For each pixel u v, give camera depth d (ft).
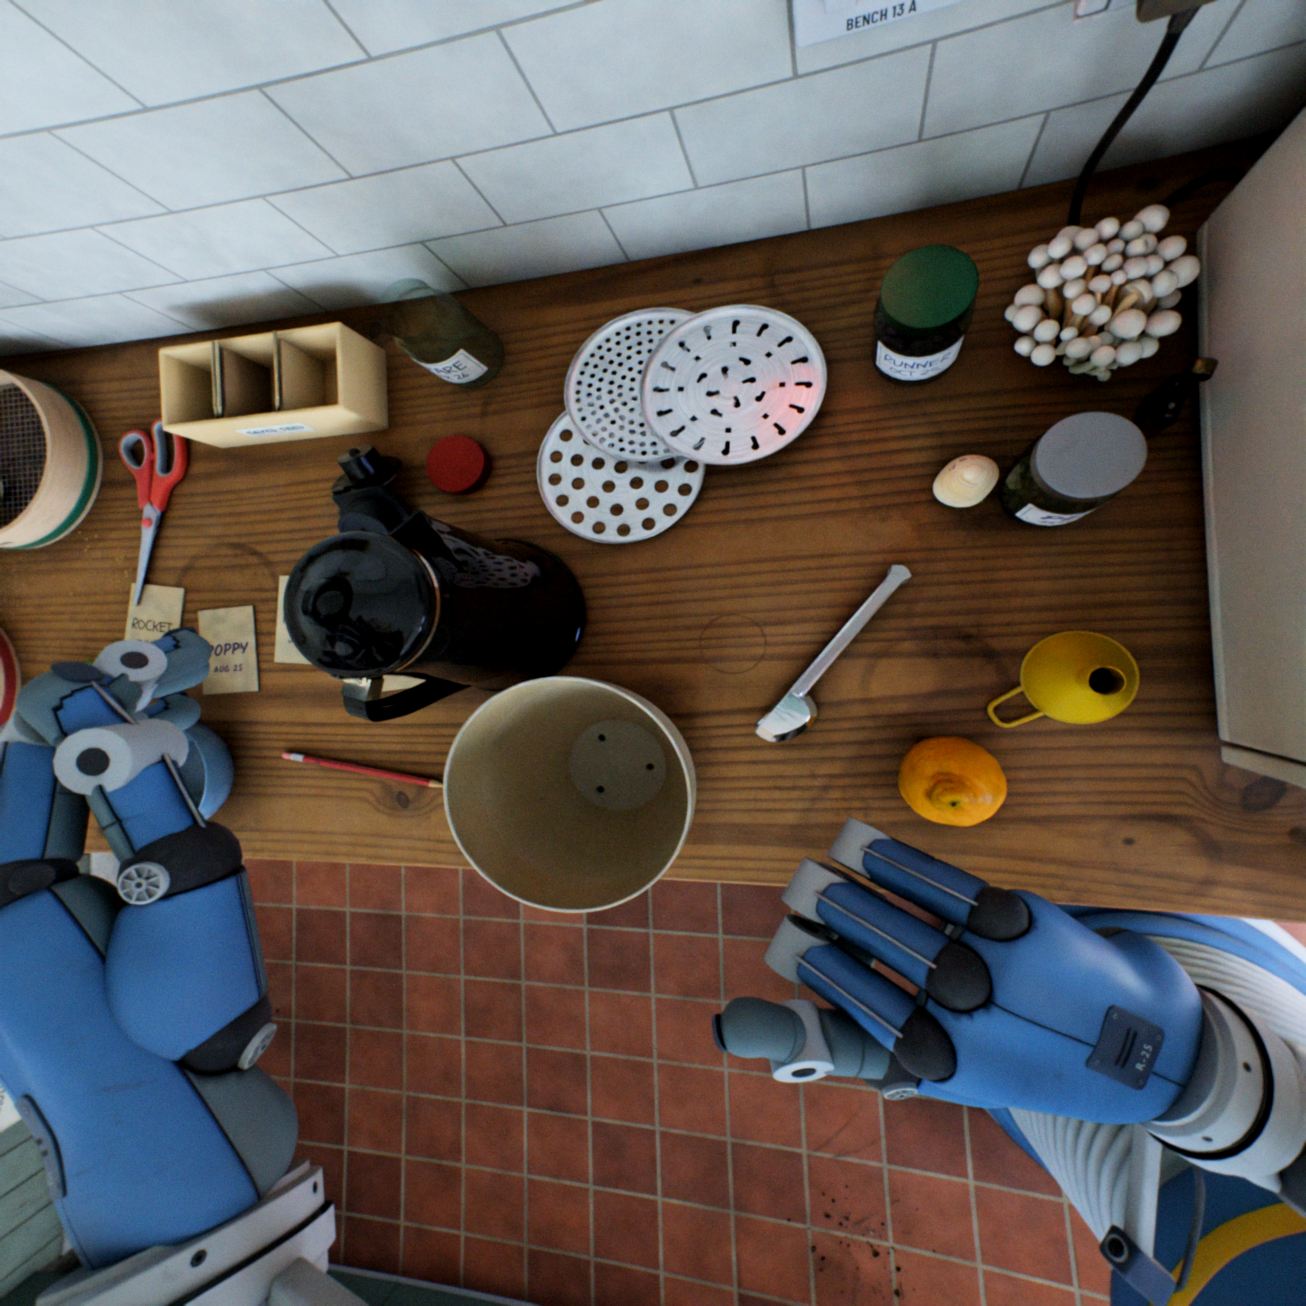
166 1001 0.847
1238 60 1.401
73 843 0.913
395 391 2.139
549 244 1.864
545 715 1.839
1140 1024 1.125
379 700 1.607
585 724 1.928
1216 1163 1.139
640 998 4.953
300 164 1.561
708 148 1.531
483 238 1.832
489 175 1.598
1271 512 1.319
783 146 1.533
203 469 2.312
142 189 1.648
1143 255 1.481
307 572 1.409
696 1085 4.841
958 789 1.475
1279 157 1.304
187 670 1.145
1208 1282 2.184
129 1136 0.817
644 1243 4.910
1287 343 1.268
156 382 2.364
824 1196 4.621
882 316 1.505
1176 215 1.632
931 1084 1.123
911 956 1.066
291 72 1.333
